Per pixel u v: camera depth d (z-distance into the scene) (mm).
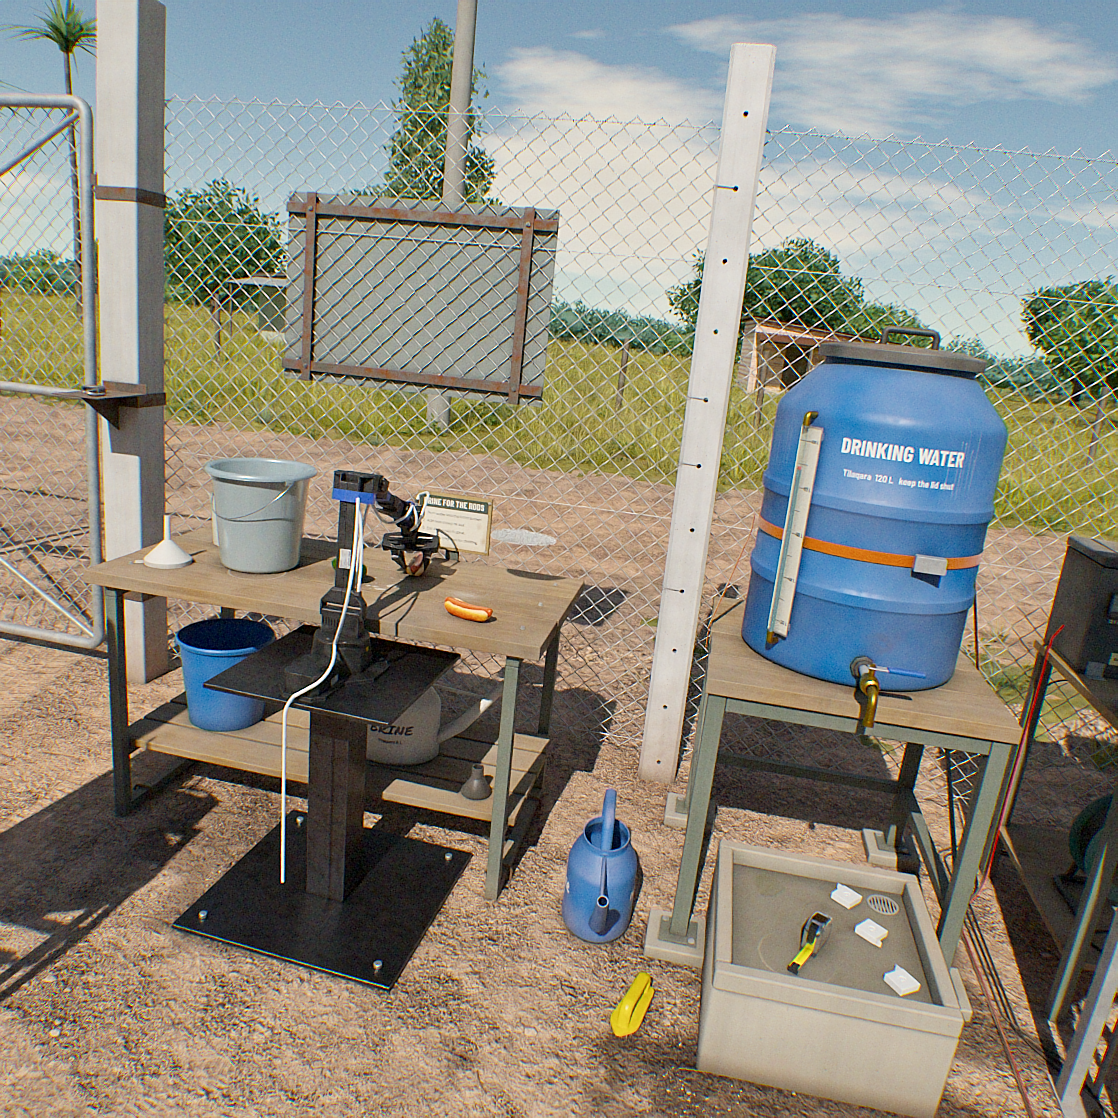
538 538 2351
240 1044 1651
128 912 1968
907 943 1838
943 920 1918
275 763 2275
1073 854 2113
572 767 2876
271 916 1997
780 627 1950
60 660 3263
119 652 2222
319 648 1914
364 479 1890
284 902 2050
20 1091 1487
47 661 3241
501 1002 1833
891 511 1782
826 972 1728
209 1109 1504
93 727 2795
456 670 3577
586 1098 1615
